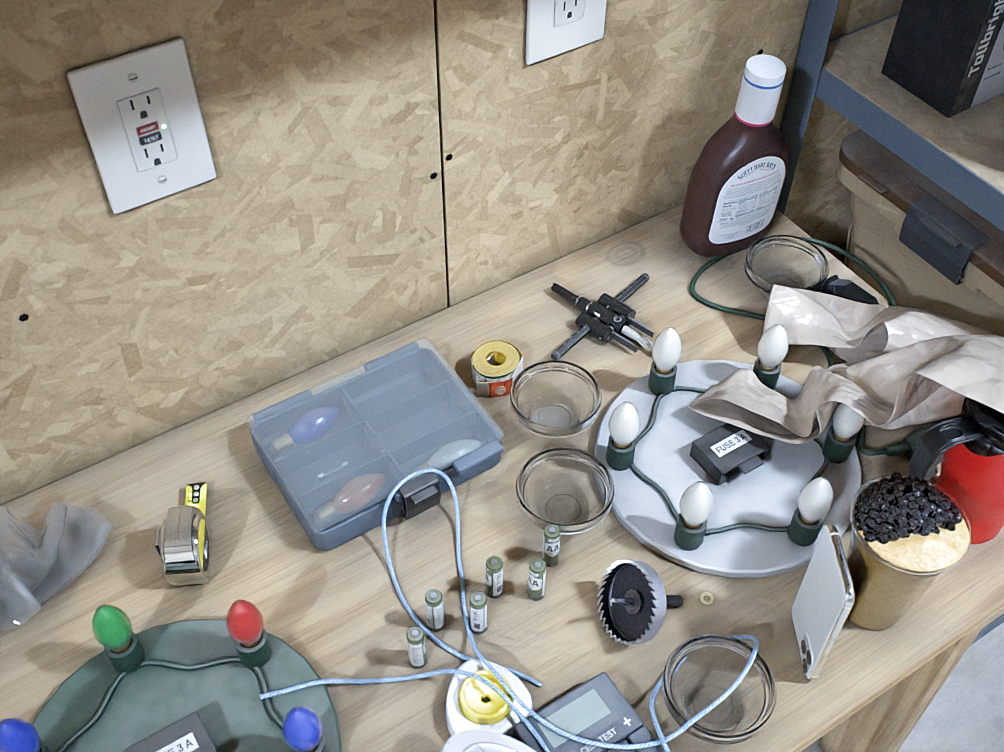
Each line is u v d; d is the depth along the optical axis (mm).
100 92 819
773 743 895
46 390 982
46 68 790
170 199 922
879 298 1230
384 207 1065
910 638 958
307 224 1025
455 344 1178
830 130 1412
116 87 823
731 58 1208
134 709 896
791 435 1058
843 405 1016
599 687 897
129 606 970
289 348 1120
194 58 850
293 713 806
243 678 914
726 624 965
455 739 817
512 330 1193
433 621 943
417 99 1000
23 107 800
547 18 1015
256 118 917
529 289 1234
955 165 1138
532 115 1095
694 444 1053
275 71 897
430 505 1017
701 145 1281
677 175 1294
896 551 860
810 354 1174
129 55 814
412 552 1009
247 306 1050
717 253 1257
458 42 983
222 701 901
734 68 1222
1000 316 1250
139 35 813
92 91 815
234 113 902
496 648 948
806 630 925
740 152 1156
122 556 1004
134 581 987
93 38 795
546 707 886
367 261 1101
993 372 923
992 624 1726
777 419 1044
